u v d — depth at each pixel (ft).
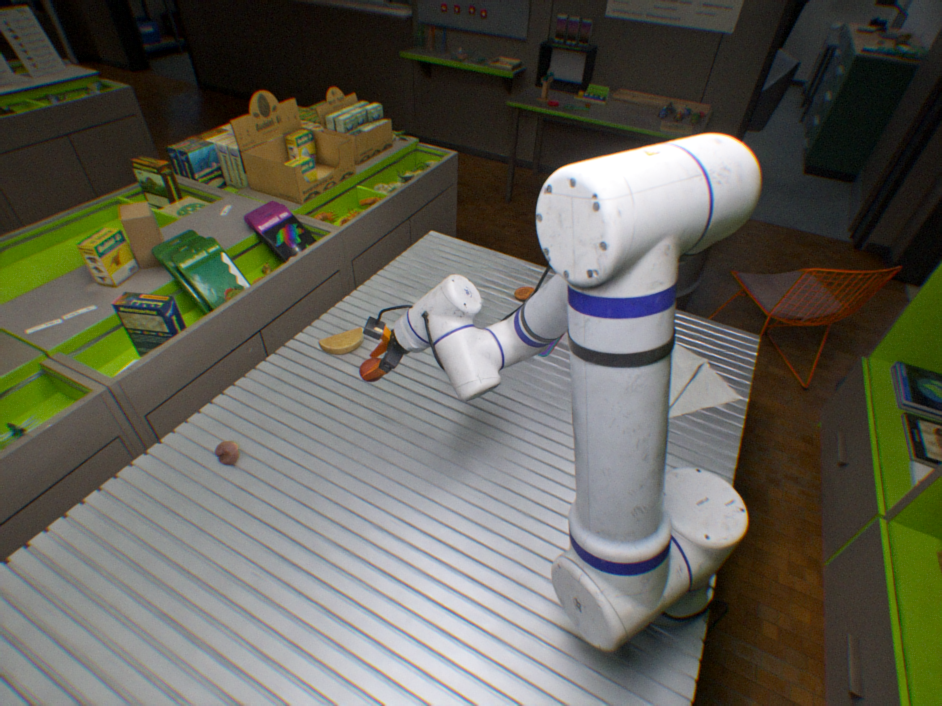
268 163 6.069
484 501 3.957
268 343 5.464
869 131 14.567
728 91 11.720
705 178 1.860
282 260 5.787
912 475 5.611
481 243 11.706
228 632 3.220
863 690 4.547
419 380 4.885
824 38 22.313
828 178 15.650
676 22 11.379
